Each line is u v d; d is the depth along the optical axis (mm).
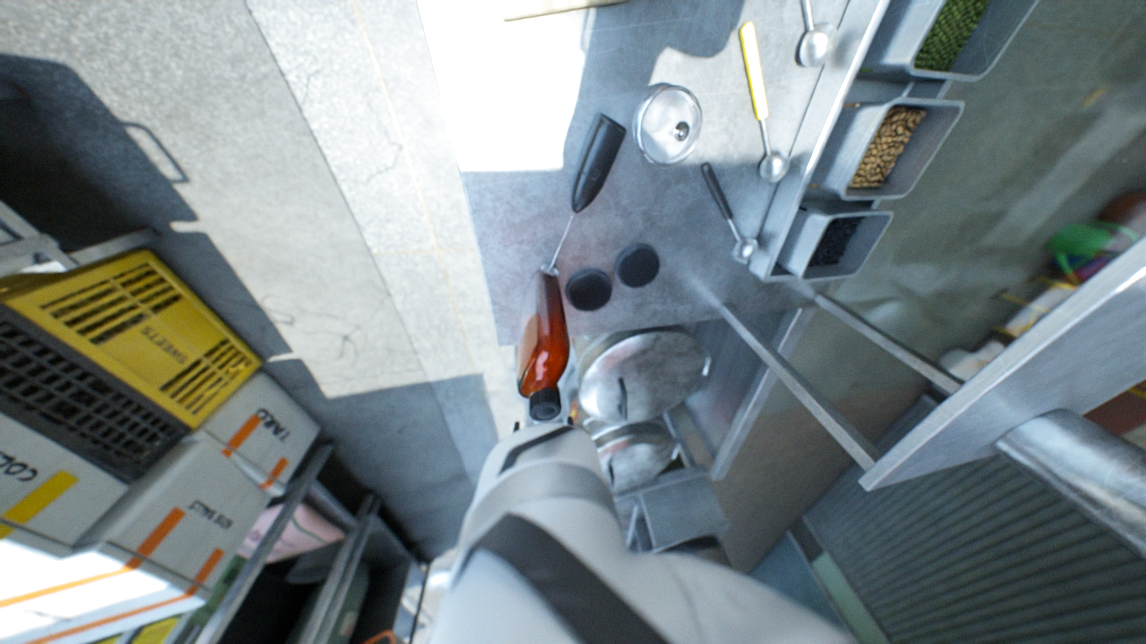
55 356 802
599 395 676
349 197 1030
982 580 3397
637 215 425
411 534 2318
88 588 888
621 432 853
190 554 1024
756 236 506
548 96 321
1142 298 202
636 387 692
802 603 5879
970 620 3554
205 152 895
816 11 346
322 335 1273
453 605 101
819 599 5481
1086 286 196
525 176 357
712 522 1049
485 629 87
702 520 1052
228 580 1525
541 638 85
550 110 328
